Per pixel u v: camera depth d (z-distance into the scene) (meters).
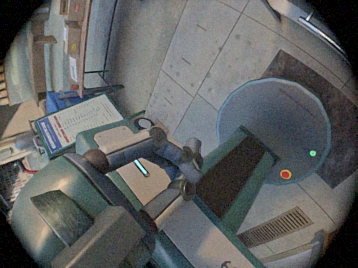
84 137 0.187
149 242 0.082
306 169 0.664
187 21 1.066
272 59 0.826
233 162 0.592
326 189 0.820
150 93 1.524
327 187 0.815
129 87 1.706
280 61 0.802
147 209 0.104
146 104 1.610
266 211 1.115
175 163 0.129
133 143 0.098
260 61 0.868
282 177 0.743
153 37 1.298
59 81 2.818
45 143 1.225
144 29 1.332
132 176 0.175
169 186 0.132
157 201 0.110
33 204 0.058
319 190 0.848
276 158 0.729
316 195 0.866
